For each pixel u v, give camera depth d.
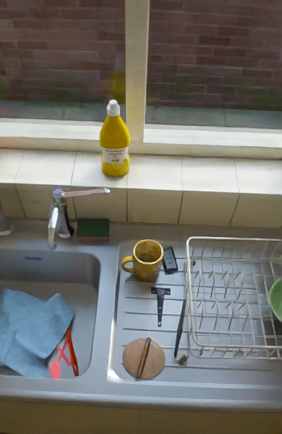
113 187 1.080
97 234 1.151
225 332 1.014
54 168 1.117
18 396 0.905
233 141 1.140
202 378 0.946
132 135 1.111
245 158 1.157
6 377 0.931
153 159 1.148
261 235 1.199
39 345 1.136
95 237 1.155
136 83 0.981
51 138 1.135
